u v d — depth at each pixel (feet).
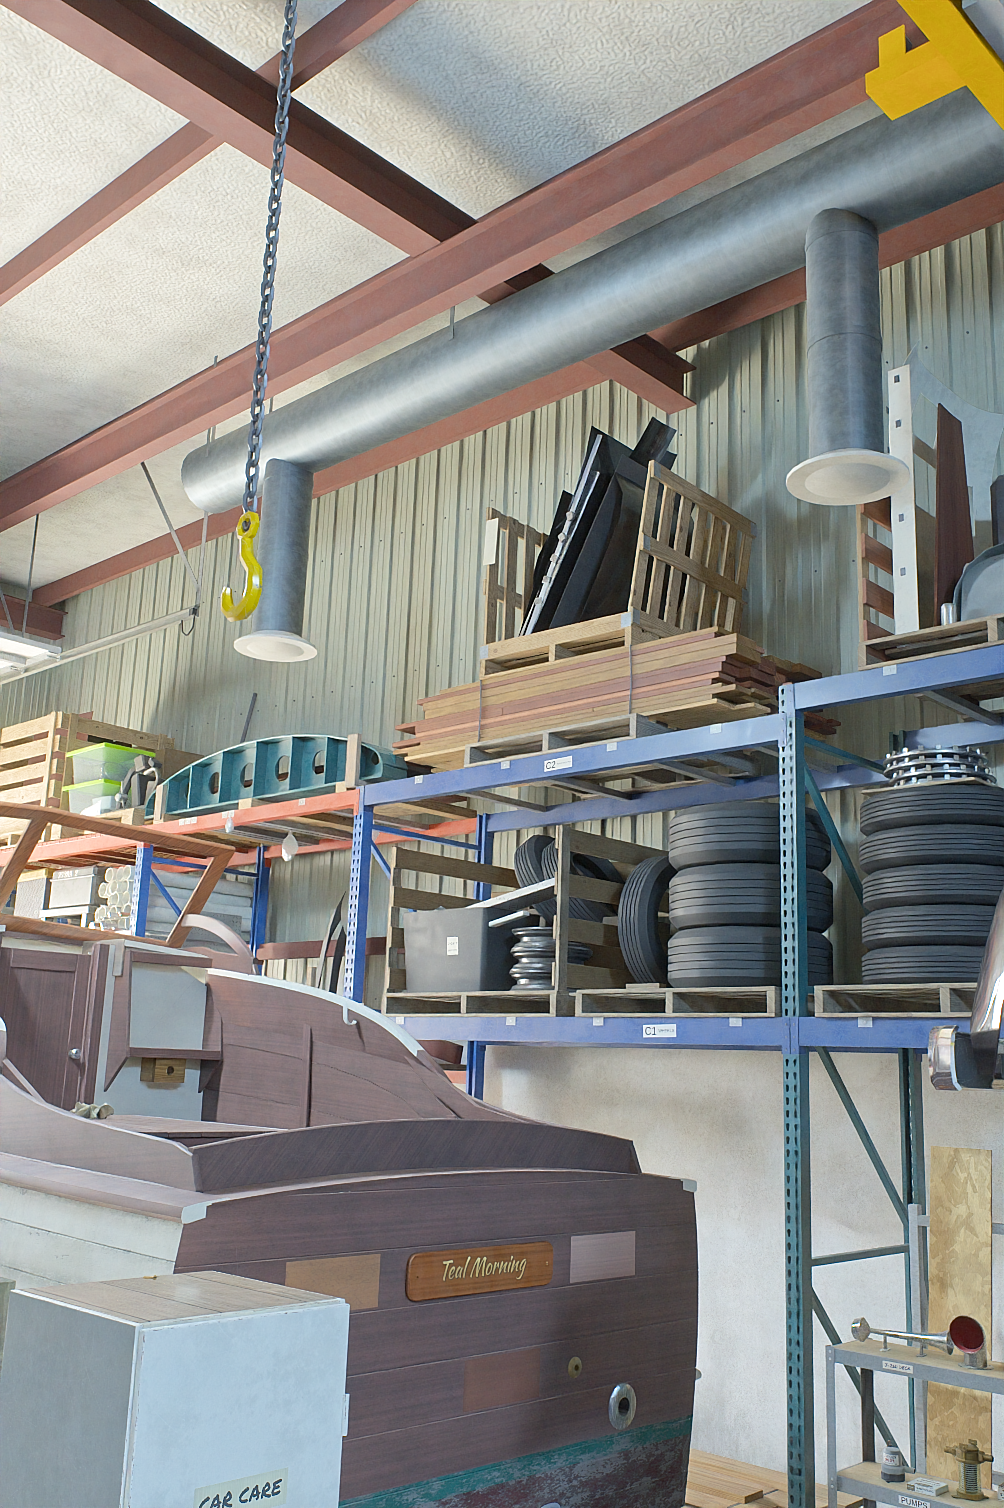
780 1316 21.965
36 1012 19.831
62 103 21.171
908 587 18.363
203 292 26.257
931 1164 18.448
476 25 19.286
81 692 42.050
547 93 20.578
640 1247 13.919
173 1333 7.562
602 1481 13.077
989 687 19.055
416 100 20.827
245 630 36.467
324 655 33.758
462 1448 11.901
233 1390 7.793
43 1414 7.929
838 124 21.021
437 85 20.493
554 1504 12.548
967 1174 18.077
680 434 27.119
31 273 24.653
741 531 24.328
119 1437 7.386
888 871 17.948
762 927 19.473
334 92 20.718
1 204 23.752
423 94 20.693
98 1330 7.710
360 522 33.865
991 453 21.413
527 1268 12.676
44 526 38.224
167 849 33.475
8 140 22.076
